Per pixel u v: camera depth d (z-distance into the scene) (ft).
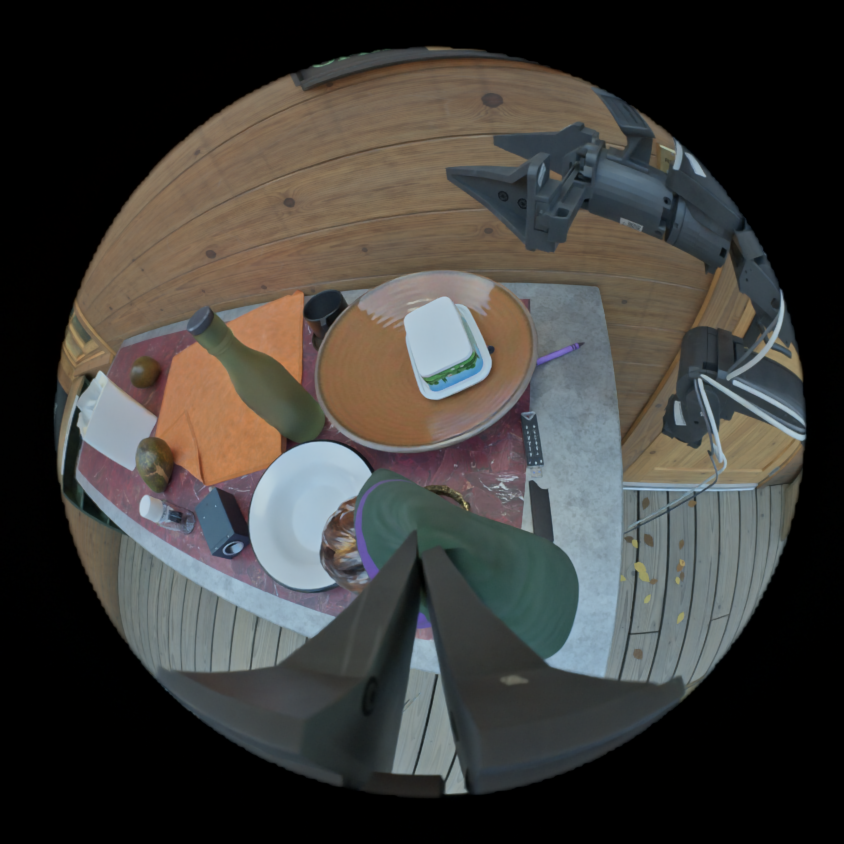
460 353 1.158
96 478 1.763
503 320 1.293
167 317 2.313
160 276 1.820
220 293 2.002
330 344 1.369
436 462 1.257
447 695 0.186
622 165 0.475
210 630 4.269
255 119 0.848
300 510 1.274
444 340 1.205
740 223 0.329
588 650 0.843
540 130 0.879
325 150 1.074
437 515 0.371
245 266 1.758
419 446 1.049
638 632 3.206
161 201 1.180
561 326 1.424
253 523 1.181
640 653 3.039
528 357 1.128
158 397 1.889
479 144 1.000
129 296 2.015
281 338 1.772
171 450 1.571
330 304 1.607
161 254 1.613
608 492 1.068
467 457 1.240
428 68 0.672
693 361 0.785
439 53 0.526
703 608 3.009
